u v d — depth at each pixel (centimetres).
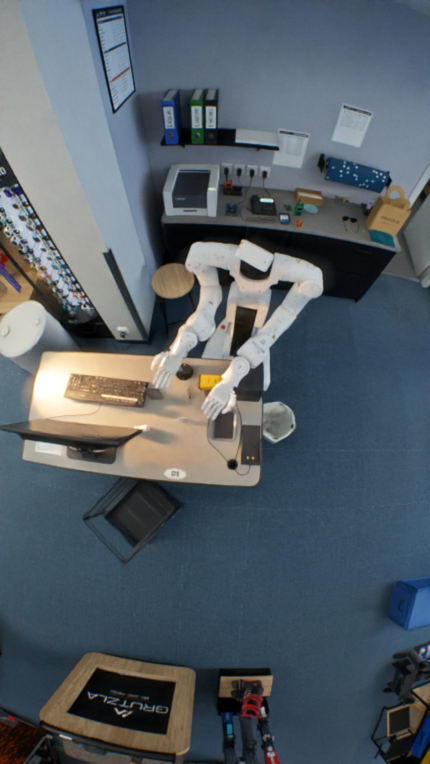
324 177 182.8
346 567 200.5
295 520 213.3
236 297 127.9
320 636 181.2
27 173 85.6
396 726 118.4
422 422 238.2
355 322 267.3
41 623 176.3
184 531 209.8
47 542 201.1
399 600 178.5
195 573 199.6
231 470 129.8
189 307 267.2
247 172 185.8
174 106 117.2
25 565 192.8
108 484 218.8
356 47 77.7
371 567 199.6
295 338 259.9
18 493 212.2
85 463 128.8
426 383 250.1
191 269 110.2
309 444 231.7
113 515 193.8
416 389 247.9
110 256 144.0
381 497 218.1
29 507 209.2
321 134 146.6
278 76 109.3
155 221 226.6
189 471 129.3
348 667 168.7
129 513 194.7
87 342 255.3
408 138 129.4
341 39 75.2
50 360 144.0
